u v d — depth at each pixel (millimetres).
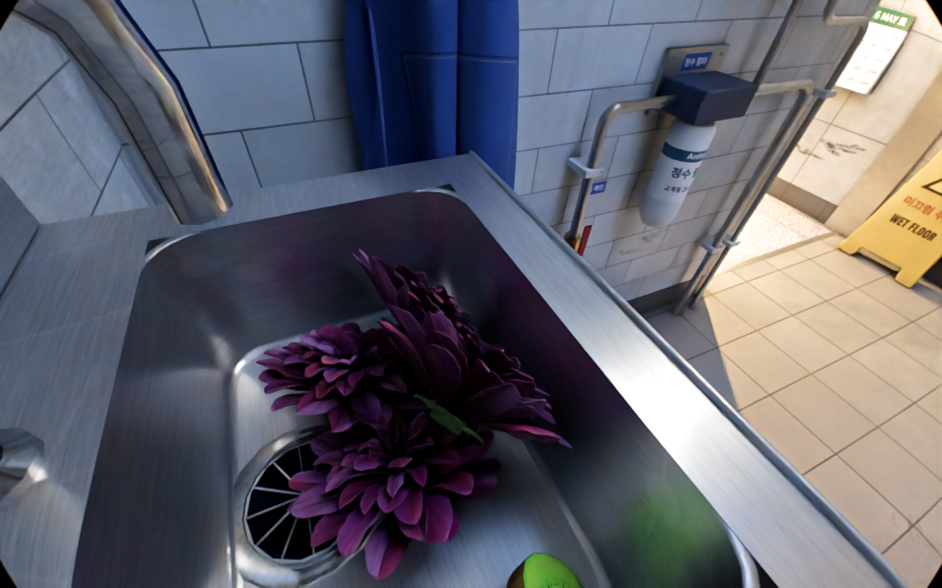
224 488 267
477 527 265
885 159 1634
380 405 286
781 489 164
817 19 833
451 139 564
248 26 466
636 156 884
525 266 264
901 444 1085
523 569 212
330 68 530
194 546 212
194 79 478
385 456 246
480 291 335
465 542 258
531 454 302
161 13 429
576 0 603
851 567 144
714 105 716
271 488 277
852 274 1630
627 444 199
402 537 216
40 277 241
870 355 1315
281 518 263
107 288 236
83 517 147
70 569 135
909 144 1555
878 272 1646
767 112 970
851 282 1591
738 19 750
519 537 261
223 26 457
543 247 280
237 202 310
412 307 273
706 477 166
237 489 275
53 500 150
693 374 201
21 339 206
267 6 461
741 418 183
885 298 1527
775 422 1122
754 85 727
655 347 217
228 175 565
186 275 288
